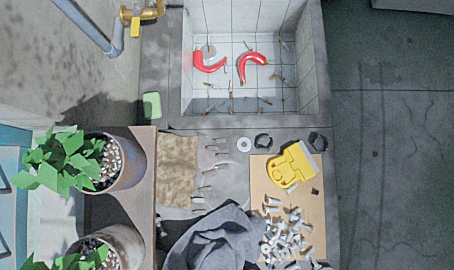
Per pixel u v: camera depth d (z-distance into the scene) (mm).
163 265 569
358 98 1593
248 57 999
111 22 608
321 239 698
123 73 685
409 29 1674
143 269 480
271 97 1011
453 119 1563
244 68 1005
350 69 1626
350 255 1434
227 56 1042
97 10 537
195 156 745
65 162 285
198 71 1033
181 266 582
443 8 1585
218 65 1007
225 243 666
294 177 716
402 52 1644
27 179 257
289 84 1007
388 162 1522
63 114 427
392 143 1542
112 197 505
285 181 715
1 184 454
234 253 665
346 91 1601
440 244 1429
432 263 1411
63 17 418
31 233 472
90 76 517
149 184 508
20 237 451
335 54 1644
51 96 394
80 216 478
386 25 1679
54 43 398
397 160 1524
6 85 301
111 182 425
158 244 705
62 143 299
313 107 818
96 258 365
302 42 927
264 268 691
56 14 399
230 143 751
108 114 598
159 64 796
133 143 486
